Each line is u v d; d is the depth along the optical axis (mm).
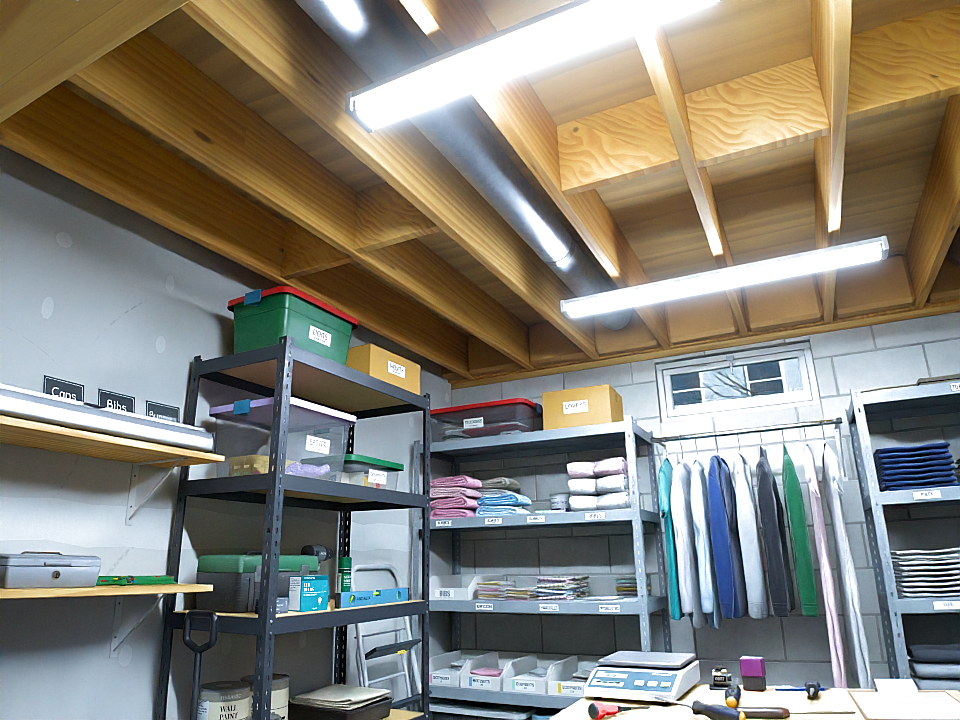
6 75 555
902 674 2230
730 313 3241
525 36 1256
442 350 3652
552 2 1577
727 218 2628
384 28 1448
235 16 1351
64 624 1750
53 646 1711
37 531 1729
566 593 2958
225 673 2213
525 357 3693
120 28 512
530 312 3615
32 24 501
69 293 1924
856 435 2911
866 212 2581
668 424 3370
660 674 1588
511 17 1623
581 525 3399
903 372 2914
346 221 2307
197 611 1863
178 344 2267
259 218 2475
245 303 2283
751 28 1656
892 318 2994
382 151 1826
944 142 2030
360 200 2377
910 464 2446
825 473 2706
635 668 1659
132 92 1552
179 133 1672
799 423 2806
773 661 2850
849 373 3024
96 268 2019
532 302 2804
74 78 1432
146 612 1986
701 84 1865
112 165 1917
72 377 1894
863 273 2978
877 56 1619
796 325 3160
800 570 2465
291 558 2206
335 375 2284
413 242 2726
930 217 2377
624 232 2737
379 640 3021
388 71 1536
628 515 2864
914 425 2835
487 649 3500
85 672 1777
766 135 1749
